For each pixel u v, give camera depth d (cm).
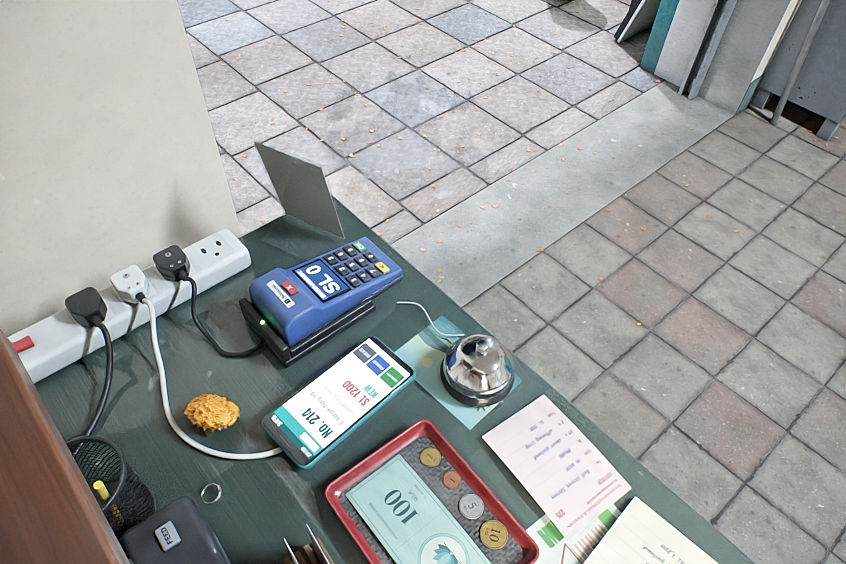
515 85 249.3
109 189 77.8
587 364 161.3
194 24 276.0
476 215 197.8
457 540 57.0
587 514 59.6
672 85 252.2
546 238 191.8
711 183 211.5
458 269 182.3
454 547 56.6
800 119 238.3
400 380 66.6
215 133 223.1
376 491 60.0
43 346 66.8
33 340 67.3
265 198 201.3
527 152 220.5
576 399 154.4
